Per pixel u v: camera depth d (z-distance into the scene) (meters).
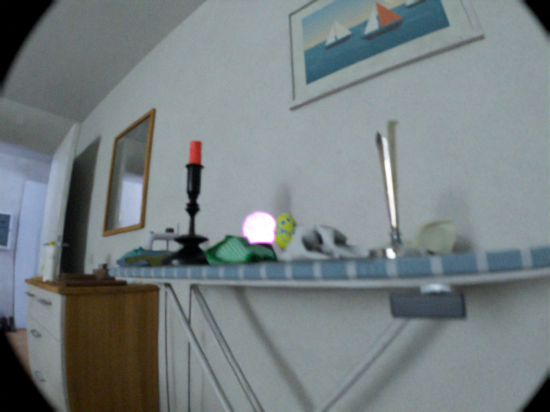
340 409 0.695
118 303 1.118
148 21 1.629
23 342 2.468
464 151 0.628
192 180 0.645
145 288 1.223
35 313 1.241
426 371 0.595
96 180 2.100
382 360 0.659
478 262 0.268
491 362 0.521
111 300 1.097
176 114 1.465
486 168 0.594
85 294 1.016
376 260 0.305
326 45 0.918
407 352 0.628
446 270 0.277
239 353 0.933
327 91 0.867
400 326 0.432
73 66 1.925
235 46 1.250
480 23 0.635
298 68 0.977
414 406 0.593
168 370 1.159
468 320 0.566
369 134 0.782
